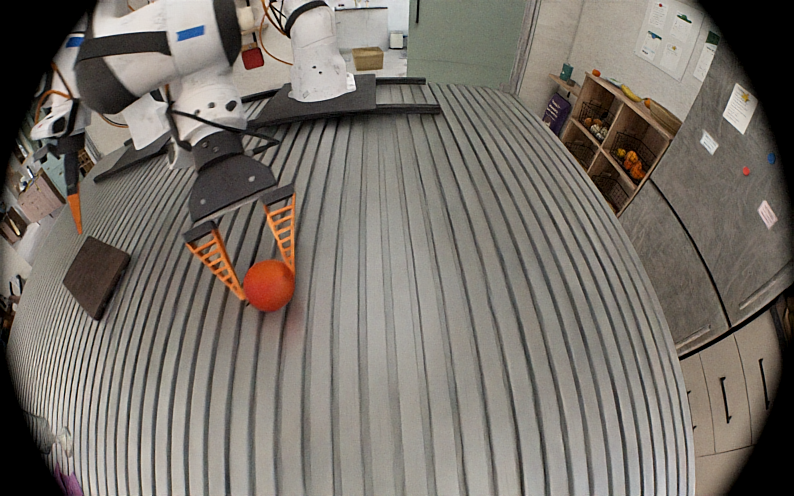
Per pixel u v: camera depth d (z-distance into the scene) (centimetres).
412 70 182.9
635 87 104.4
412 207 38.4
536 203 40.0
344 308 29.6
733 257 36.5
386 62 335.2
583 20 121.7
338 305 31.1
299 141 49.2
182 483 16.5
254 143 49.9
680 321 60.7
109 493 11.5
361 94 57.1
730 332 42.2
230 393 24.2
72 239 36.2
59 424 13.3
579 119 147.6
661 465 16.2
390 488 19.4
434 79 190.3
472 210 38.4
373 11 311.4
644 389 23.0
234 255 33.5
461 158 47.9
